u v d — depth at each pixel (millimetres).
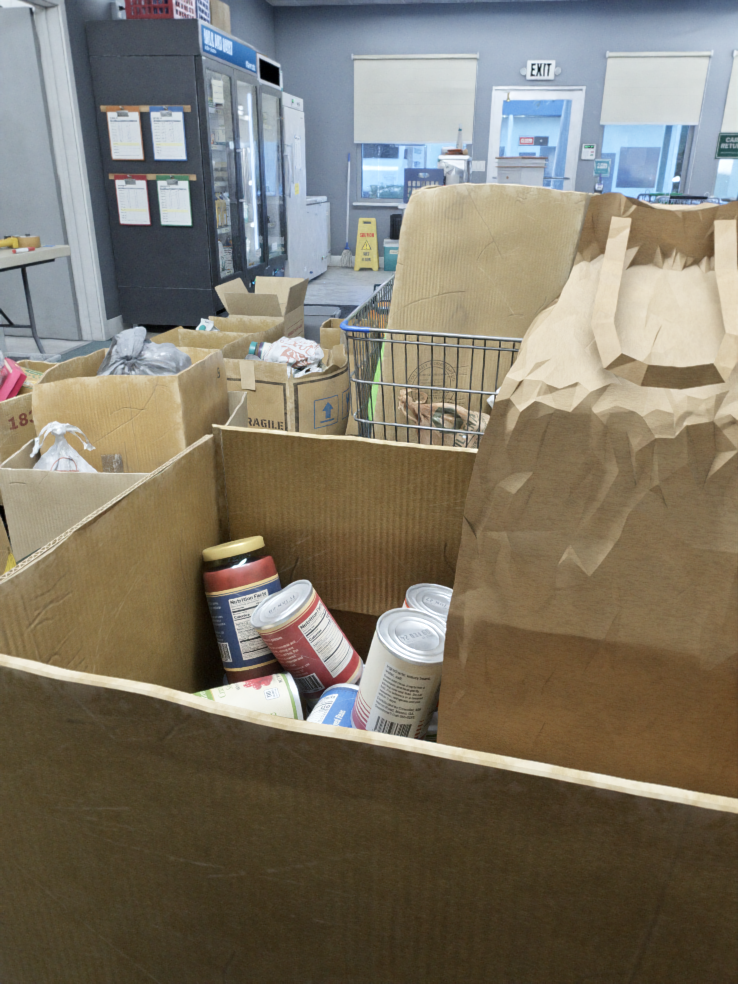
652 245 548
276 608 781
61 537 601
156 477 731
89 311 5206
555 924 393
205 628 879
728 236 519
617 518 477
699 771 529
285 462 827
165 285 5242
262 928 456
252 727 391
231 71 5140
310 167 9194
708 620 481
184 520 802
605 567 487
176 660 818
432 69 8556
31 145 4783
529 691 545
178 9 4651
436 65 8535
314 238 8133
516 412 473
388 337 1579
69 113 4697
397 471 797
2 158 4869
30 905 523
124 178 4966
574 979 406
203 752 411
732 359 440
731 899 357
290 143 6791
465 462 774
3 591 539
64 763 450
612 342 459
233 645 808
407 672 637
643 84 8295
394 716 660
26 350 4980
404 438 1689
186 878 457
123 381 1644
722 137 6422
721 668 492
